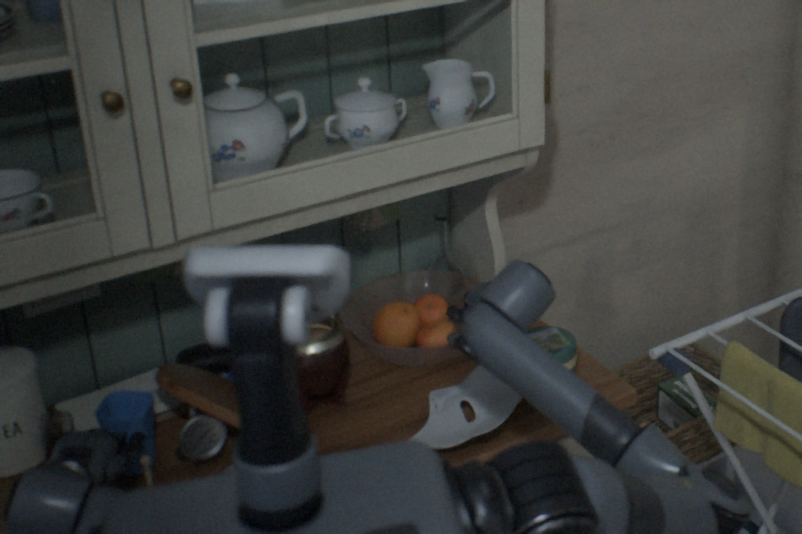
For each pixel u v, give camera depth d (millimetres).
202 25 1479
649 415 2436
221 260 927
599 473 1153
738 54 2437
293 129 1701
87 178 1614
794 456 1787
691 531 1276
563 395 1424
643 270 2484
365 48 1865
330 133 1714
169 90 1435
